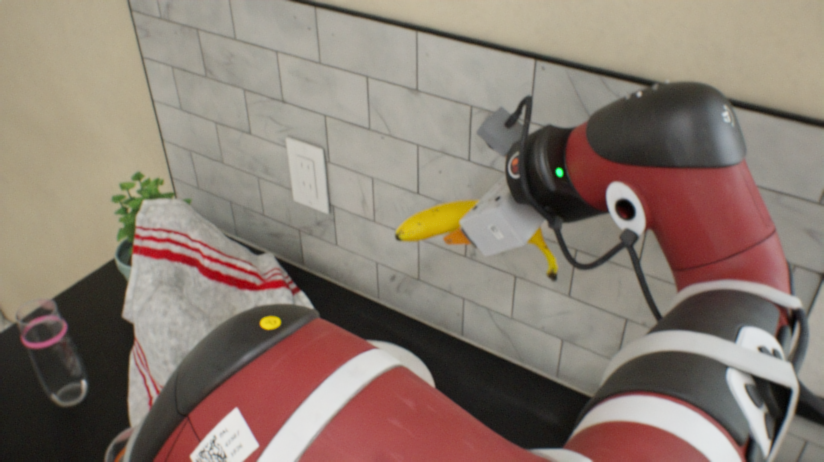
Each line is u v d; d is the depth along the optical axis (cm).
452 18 85.7
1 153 172.5
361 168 106.0
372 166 104.6
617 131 58.2
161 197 110.5
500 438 30.1
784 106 70.3
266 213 124.7
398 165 101.6
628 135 57.3
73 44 132.2
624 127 57.7
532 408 102.0
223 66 111.3
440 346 111.6
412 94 93.8
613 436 33.9
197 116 121.5
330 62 98.8
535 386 105.1
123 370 108.6
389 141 100.2
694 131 54.7
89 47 129.9
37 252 191.2
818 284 76.7
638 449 32.7
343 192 110.9
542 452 31.5
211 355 29.5
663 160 55.7
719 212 55.8
